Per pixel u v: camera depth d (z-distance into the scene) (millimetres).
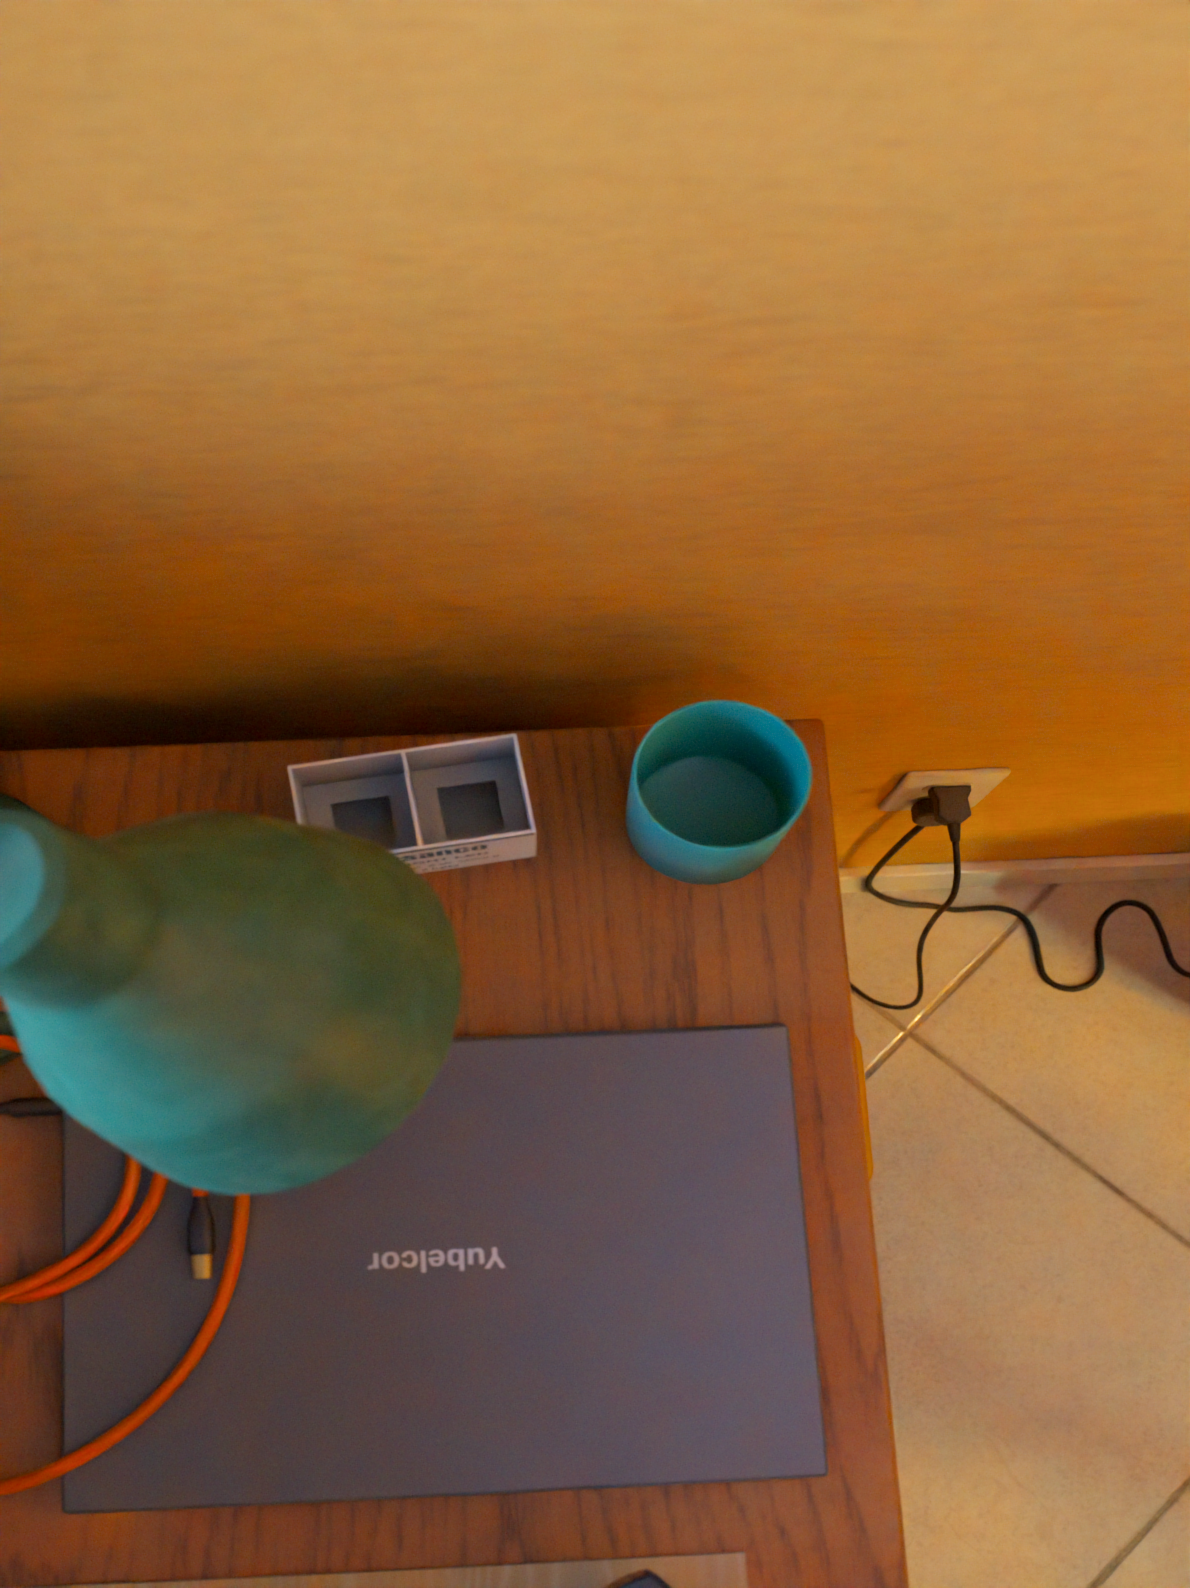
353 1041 574
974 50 452
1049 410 668
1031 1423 1573
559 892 921
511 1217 859
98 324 569
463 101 463
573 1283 852
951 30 443
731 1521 847
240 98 457
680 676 991
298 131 472
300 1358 841
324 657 926
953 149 495
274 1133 577
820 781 939
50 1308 865
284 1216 857
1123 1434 1572
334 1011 565
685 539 783
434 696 1007
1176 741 1198
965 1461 1564
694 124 478
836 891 924
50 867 503
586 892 921
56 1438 850
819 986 912
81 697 976
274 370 606
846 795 1315
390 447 673
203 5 420
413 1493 827
